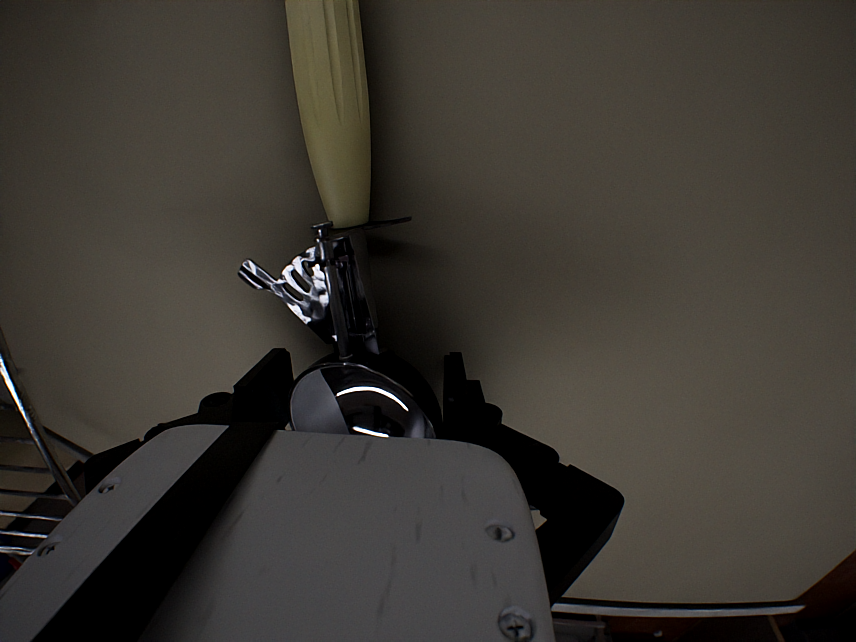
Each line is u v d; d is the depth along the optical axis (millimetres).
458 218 138
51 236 174
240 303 171
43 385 248
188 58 122
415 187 135
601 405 164
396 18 108
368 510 61
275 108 128
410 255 148
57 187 158
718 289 130
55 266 184
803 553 196
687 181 115
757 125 100
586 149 118
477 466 76
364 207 126
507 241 139
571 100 112
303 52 97
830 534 183
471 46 109
